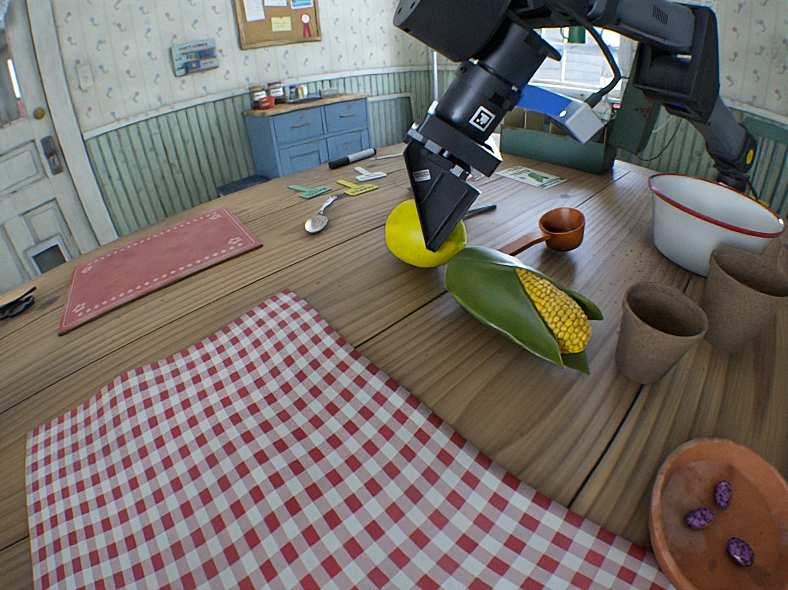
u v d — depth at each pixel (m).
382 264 0.395
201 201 1.938
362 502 0.181
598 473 0.181
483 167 0.274
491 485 0.183
